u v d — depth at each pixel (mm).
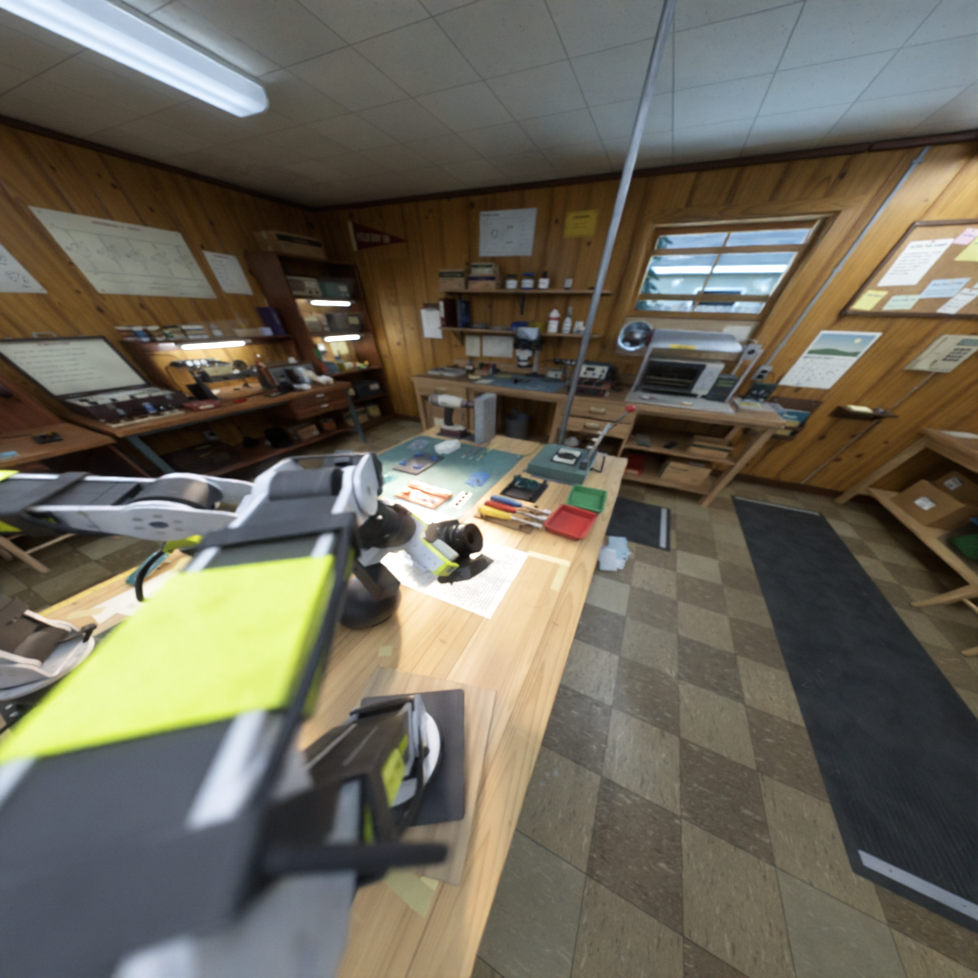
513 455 1141
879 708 1087
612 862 768
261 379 2238
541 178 1739
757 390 1796
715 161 1475
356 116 1221
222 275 2098
